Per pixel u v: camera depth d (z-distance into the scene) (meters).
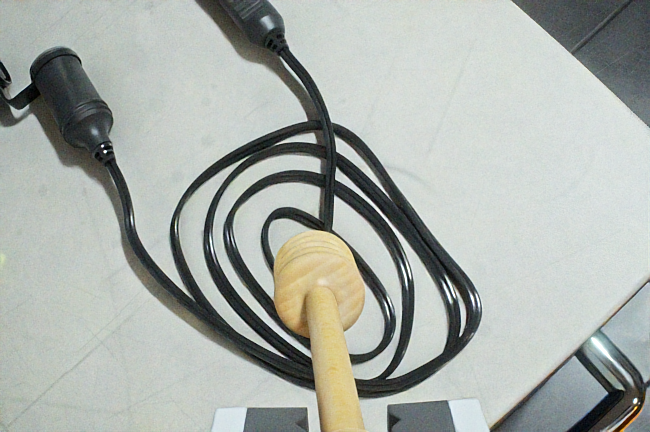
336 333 0.153
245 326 0.378
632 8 1.271
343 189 0.381
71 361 0.392
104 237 0.405
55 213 0.414
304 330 0.186
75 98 0.397
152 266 0.381
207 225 0.390
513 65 0.382
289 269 0.183
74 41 0.439
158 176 0.407
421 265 0.368
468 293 0.356
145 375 0.383
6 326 0.405
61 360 0.394
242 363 0.374
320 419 0.123
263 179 0.388
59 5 0.448
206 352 0.379
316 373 0.138
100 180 0.413
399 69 0.394
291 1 0.416
